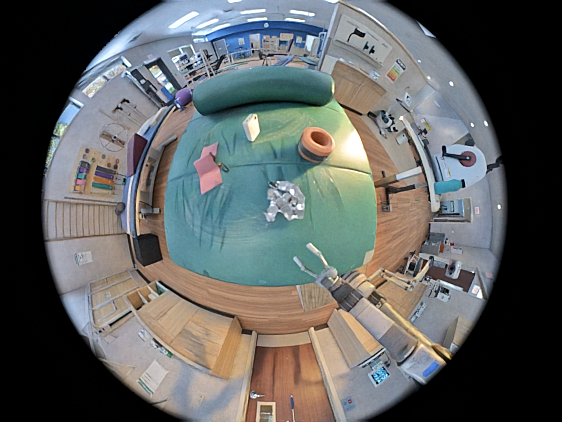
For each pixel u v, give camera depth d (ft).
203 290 2.757
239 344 1.478
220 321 1.958
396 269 2.738
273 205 1.141
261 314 2.708
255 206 1.184
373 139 3.325
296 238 1.162
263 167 1.221
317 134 1.003
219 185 1.202
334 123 1.302
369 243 1.165
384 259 2.849
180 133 3.294
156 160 2.842
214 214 1.182
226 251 1.151
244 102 1.159
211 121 1.291
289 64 4.422
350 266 1.146
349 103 2.832
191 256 1.140
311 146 0.926
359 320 0.215
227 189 1.197
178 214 1.180
